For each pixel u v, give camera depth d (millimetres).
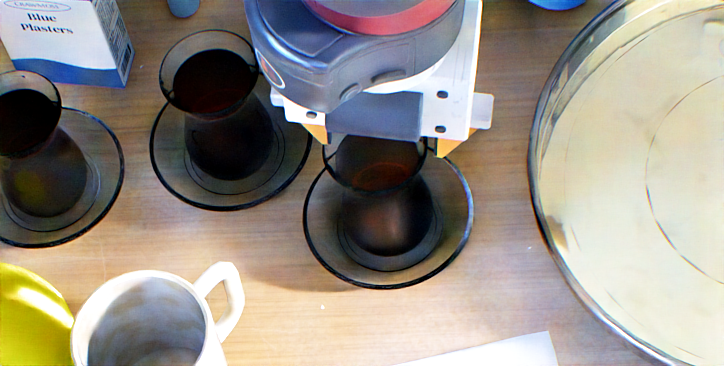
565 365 1103
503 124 1180
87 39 1194
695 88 1165
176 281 1063
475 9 920
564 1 1180
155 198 1202
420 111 927
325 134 1043
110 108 1238
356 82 873
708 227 1122
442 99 930
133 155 1219
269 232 1176
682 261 1115
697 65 1171
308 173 1189
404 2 795
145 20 1264
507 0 1219
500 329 1120
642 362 1095
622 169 1149
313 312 1147
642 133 1157
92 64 1221
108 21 1191
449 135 969
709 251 1115
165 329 1126
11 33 1207
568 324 1113
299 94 872
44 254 1198
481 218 1154
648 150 1151
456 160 1175
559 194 1149
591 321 1112
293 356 1137
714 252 1114
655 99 1166
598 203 1142
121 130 1229
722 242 1116
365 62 856
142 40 1257
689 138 1150
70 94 1248
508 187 1160
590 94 1176
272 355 1139
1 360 1126
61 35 1196
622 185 1144
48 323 1146
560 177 1154
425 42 855
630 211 1136
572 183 1151
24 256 1201
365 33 837
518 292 1128
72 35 1194
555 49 1197
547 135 1169
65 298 1182
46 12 1175
